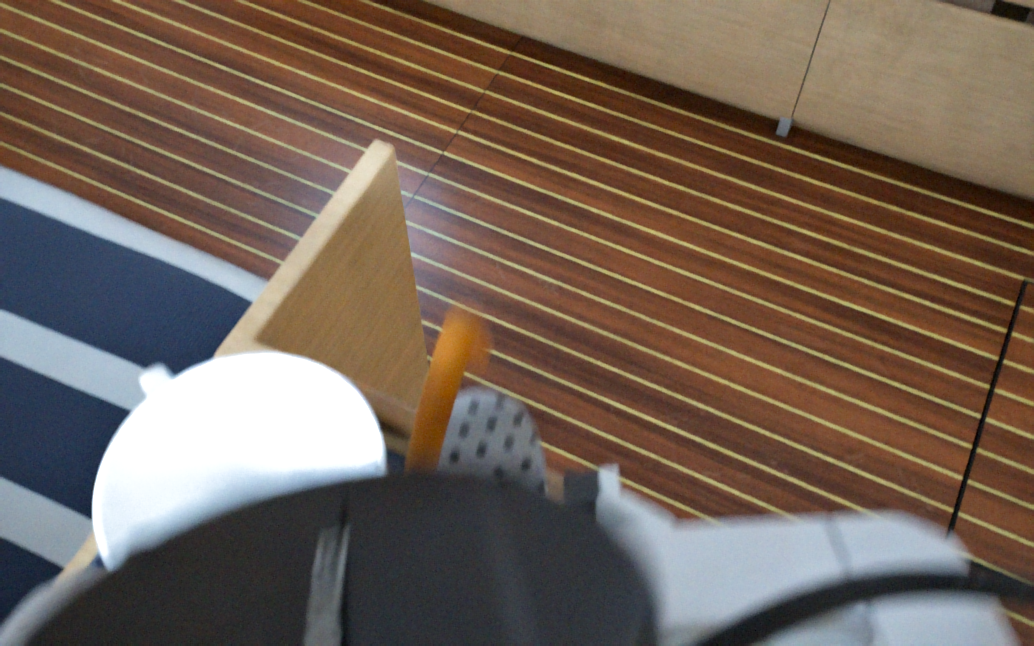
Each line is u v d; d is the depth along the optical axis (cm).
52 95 179.2
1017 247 160.4
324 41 185.9
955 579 17.3
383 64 182.8
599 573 9.1
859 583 17.0
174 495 48.5
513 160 171.0
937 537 22.4
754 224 163.5
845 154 170.6
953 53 145.1
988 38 141.2
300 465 51.4
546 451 143.3
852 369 149.6
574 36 173.9
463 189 167.9
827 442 143.6
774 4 151.5
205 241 162.9
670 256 160.4
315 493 11.3
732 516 138.1
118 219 90.3
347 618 9.0
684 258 160.2
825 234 162.2
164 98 178.8
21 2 191.0
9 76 181.5
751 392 147.8
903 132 159.0
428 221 164.6
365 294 71.3
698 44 163.3
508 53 183.9
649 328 153.6
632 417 145.9
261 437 50.4
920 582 17.1
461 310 155.6
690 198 166.4
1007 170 156.2
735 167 169.6
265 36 186.6
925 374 149.1
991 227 162.5
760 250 160.8
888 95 155.0
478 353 13.6
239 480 51.2
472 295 157.1
